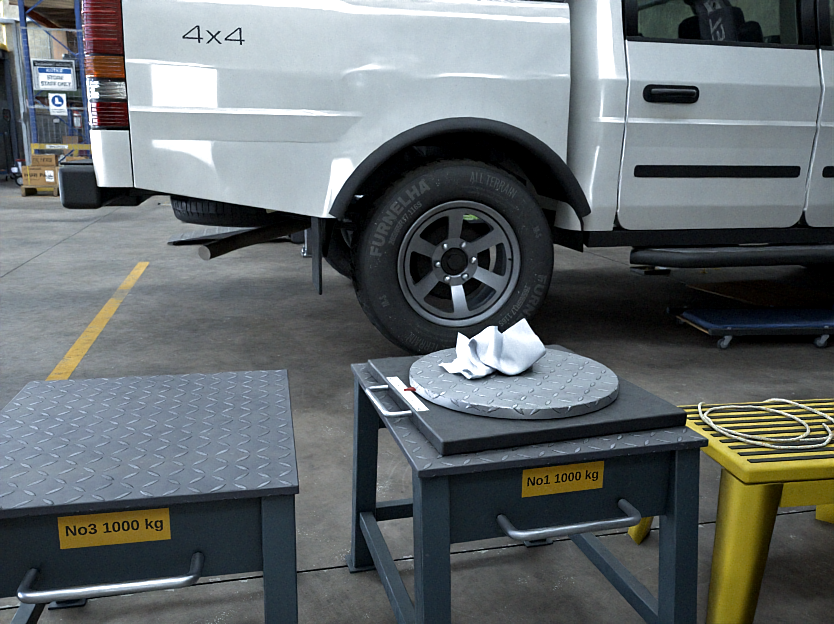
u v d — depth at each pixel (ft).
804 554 4.980
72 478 2.875
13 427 3.369
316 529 5.194
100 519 2.780
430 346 8.856
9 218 24.349
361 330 10.667
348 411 7.465
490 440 3.175
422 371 3.843
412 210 8.452
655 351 9.811
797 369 9.115
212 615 4.246
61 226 22.427
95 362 8.968
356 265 8.643
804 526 5.347
